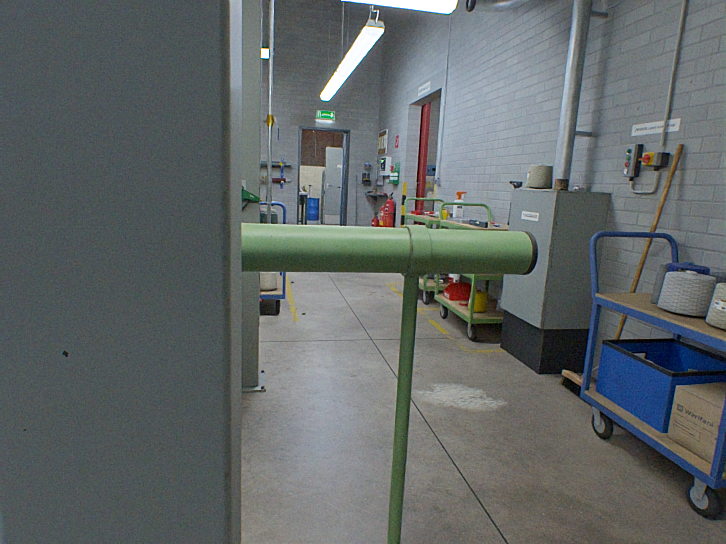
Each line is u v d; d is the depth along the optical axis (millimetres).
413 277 952
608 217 2868
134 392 373
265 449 2017
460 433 2229
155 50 331
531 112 3711
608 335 2858
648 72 2578
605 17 2895
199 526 406
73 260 346
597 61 2977
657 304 1954
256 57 2275
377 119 8725
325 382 2724
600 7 2955
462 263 938
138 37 327
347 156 8733
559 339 2979
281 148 8487
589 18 2851
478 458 2028
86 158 335
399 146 7362
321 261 881
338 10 8239
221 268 368
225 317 377
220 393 387
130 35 326
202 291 369
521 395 2679
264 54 5108
